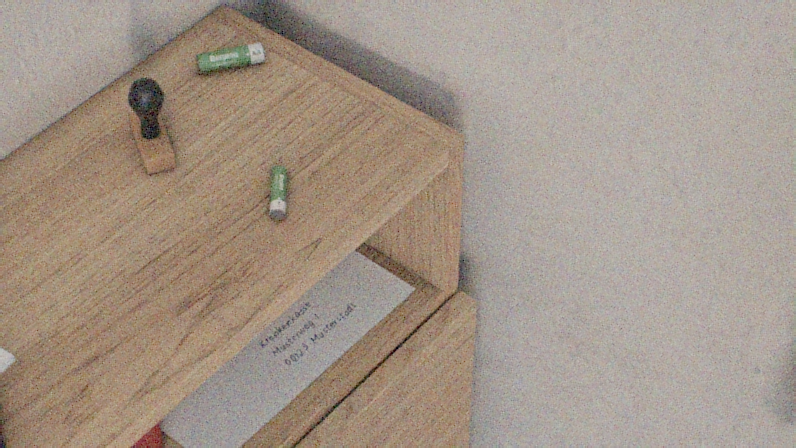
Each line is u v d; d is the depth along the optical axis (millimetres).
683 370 1164
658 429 1228
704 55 967
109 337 969
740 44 943
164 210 1046
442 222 1145
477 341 1326
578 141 1092
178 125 1104
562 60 1054
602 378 1238
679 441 1219
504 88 1111
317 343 1159
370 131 1099
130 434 927
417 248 1187
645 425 1237
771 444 1147
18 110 1072
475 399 1383
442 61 1139
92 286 999
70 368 953
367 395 1140
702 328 1121
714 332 1115
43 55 1066
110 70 1130
